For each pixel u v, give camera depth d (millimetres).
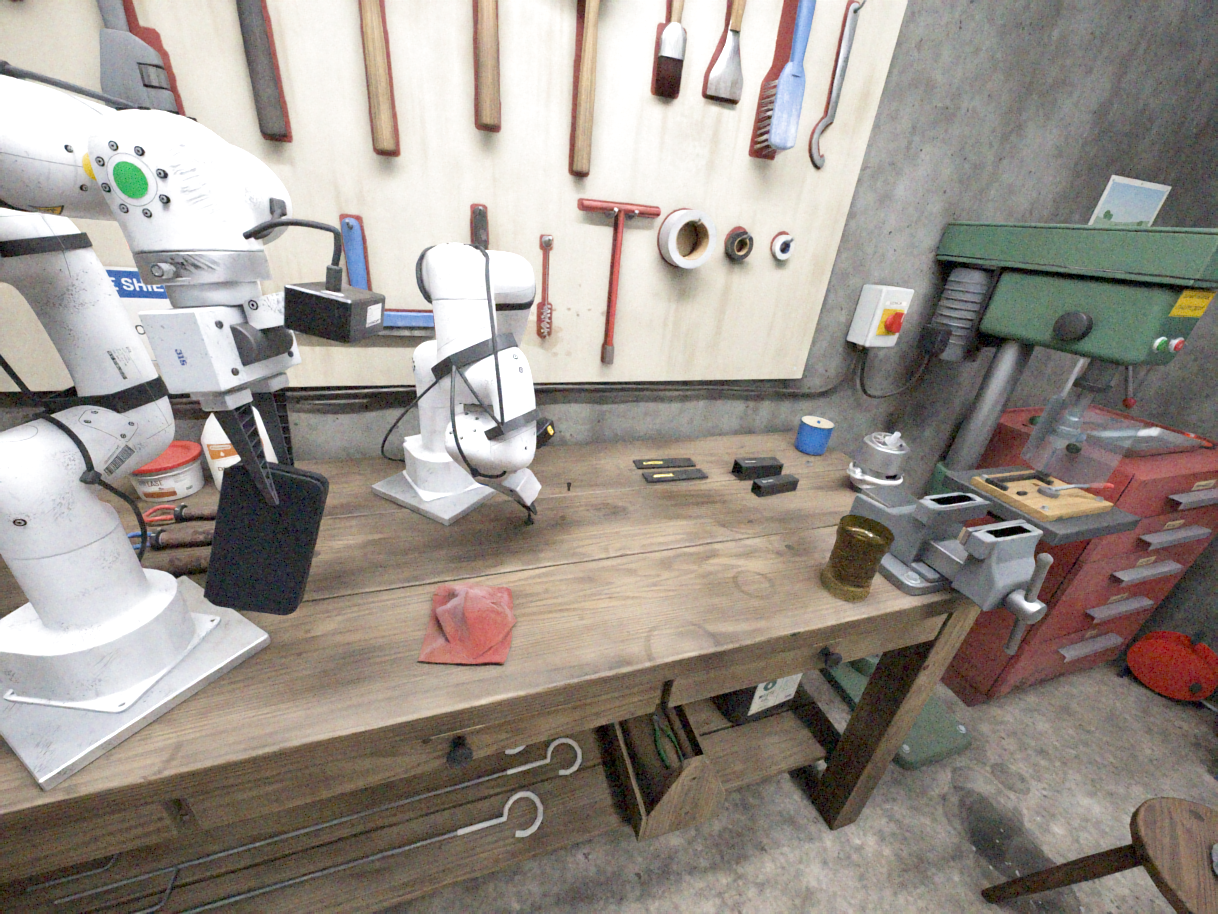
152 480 800
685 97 898
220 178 317
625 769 1075
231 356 342
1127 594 1502
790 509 989
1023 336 1102
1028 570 696
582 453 1141
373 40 705
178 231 308
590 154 871
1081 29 1110
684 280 1062
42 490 412
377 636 610
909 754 1405
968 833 1272
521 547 799
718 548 844
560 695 579
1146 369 1836
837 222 1116
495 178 861
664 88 870
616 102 867
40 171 299
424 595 681
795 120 916
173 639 525
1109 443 1353
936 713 1539
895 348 1380
